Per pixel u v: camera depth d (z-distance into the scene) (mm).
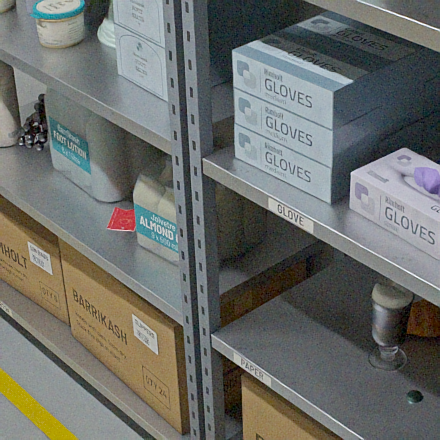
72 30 2225
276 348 2001
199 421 2216
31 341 2857
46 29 2217
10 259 2796
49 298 2727
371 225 1647
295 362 1966
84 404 2647
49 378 2731
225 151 1850
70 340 2668
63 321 2723
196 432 2241
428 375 1921
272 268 2224
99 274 2407
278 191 1737
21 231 2684
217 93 2035
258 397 2077
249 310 2338
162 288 2167
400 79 1697
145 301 2281
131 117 1966
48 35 2224
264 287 2336
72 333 2673
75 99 2090
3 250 2804
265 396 2056
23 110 2841
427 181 1609
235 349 2002
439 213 1550
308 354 1983
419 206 1567
